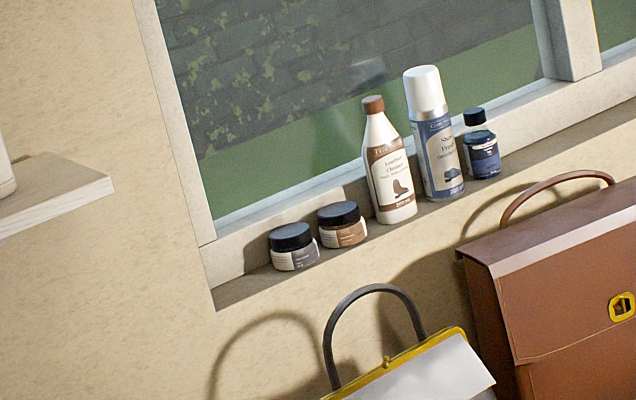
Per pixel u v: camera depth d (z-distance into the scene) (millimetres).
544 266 1975
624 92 2286
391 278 2046
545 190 2156
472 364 1951
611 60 2293
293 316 1977
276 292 1957
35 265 1782
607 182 2112
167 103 1907
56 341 1812
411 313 1926
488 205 2109
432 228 2067
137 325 1864
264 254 2015
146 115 1822
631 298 2030
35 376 1806
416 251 2059
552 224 2018
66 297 1809
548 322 1987
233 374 1945
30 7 1727
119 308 1847
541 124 2216
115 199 1820
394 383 1895
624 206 2024
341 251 2006
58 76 1757
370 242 2019
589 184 2195
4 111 1732
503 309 1959
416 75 2035
